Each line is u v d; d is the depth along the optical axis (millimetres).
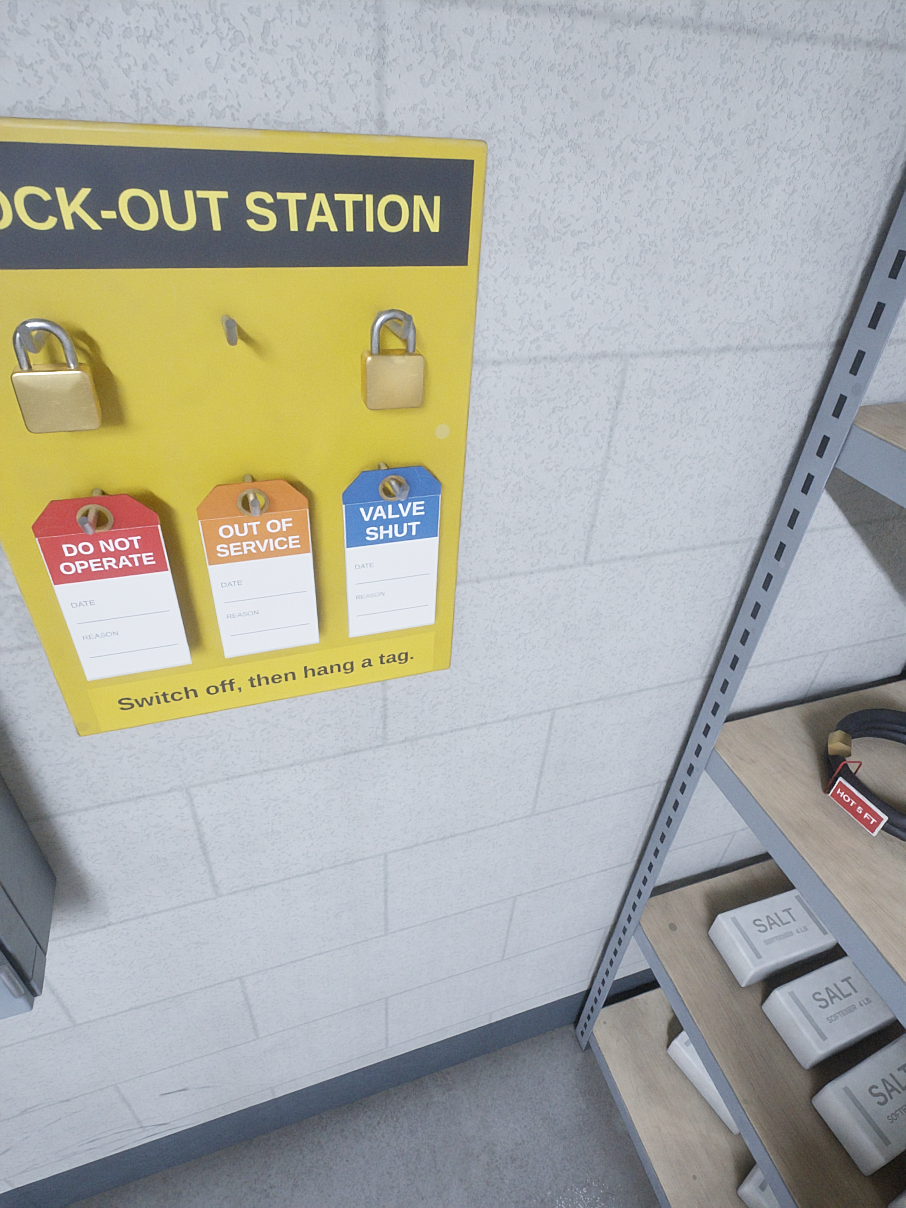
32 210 368
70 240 381
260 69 373
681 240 507
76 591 469
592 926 1199
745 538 725
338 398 483
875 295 554
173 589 492
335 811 777
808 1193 840
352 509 500
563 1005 1385
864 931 670
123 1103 1032
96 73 353
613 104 438
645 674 811
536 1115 1329
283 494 476
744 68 451
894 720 843
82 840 677
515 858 971
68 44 343
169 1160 1214
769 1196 1123
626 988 1446
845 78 475
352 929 944
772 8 435
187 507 495
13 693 554
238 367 449
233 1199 1205
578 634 731
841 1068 953
